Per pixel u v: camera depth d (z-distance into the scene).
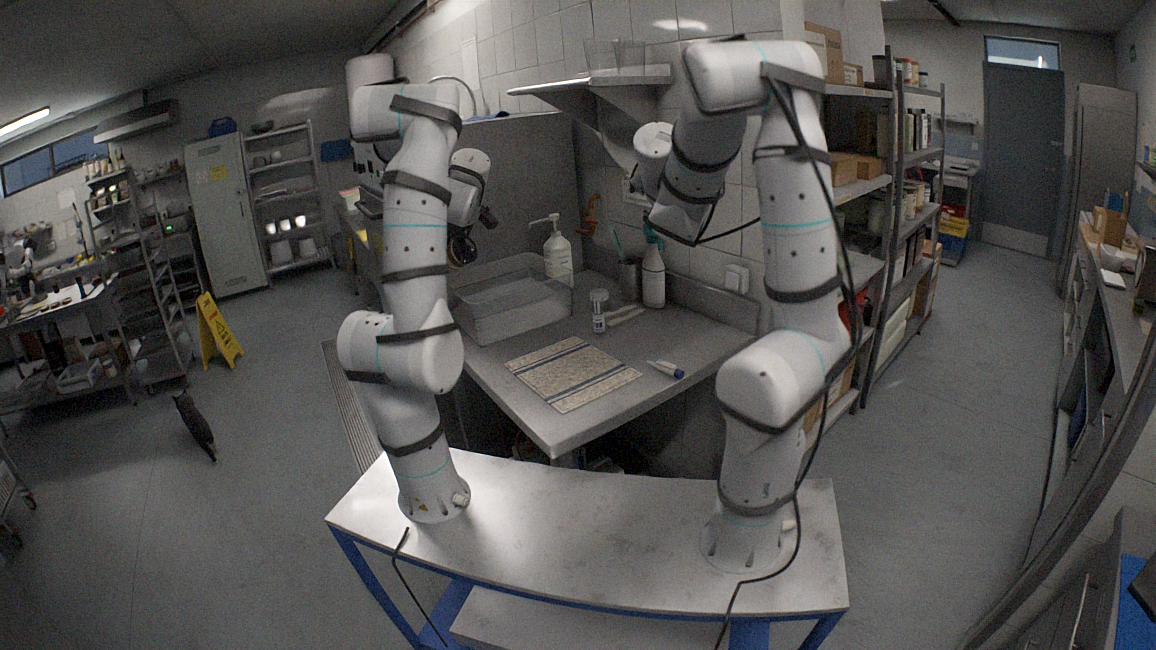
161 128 3.878
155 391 2.543
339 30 4.050
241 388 2.702
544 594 0.639
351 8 3.330
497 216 1.688
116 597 0.873
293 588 1.270
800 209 0.530
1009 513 1.064
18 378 2.288
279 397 2.626
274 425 2.331
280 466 1.989
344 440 2.248
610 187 1.725
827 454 1.822
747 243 1.256
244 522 1.561
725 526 0.633
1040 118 2.977
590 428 0.986
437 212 0.716
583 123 1.659
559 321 1.502
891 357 2.217
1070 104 2.577
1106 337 0.987
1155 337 0.334
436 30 2.859
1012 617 0.502
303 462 2.042
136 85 3.225
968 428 1.642
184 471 1.804
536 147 1.714
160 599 0.982
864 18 2.172
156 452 1.897
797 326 0.579
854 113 2.203
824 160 0.520
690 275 1.479
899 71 1.566
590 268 1.927
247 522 1.566
